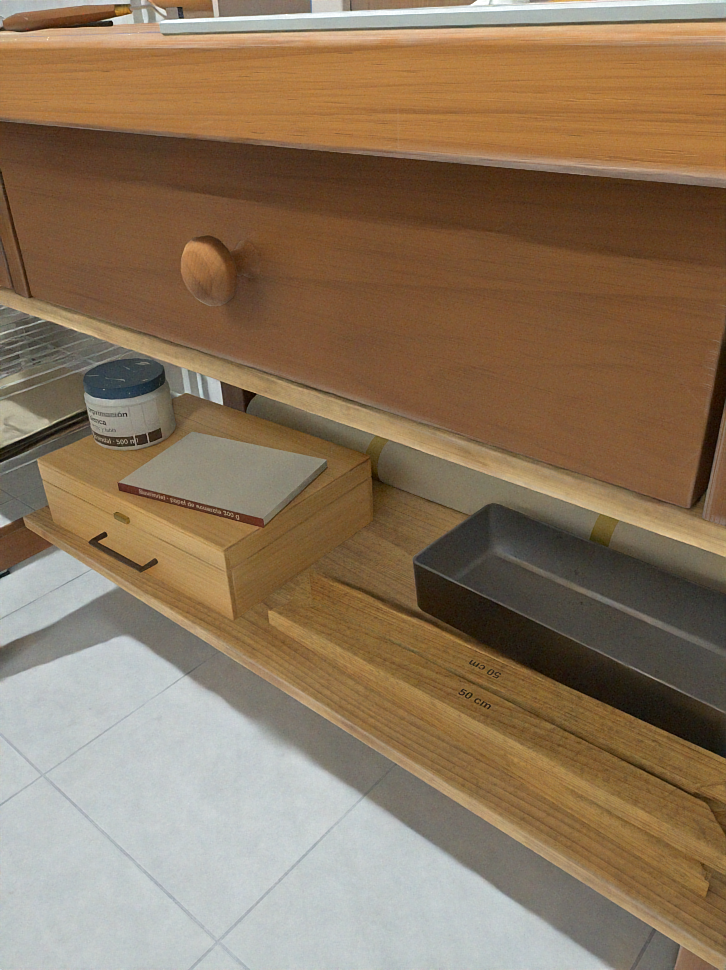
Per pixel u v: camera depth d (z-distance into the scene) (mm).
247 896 866
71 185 459
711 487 279
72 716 1100
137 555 1016
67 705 1118
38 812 968
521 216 285
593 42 203
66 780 1007
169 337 456
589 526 970
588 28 226
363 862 895
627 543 943
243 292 399
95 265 476
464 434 343
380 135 256
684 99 195
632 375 282
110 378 1079
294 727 1067
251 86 283
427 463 1107
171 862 904
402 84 243
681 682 819
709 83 190
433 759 752
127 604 1305
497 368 318
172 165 395
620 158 210
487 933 822
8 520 1539
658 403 279
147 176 411
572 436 308
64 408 1520
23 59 364
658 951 800
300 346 388
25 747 1056
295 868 892
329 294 361
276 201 359
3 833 945
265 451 1051
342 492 1029
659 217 254
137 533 992
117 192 433
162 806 969
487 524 1006
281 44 267
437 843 912
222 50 285
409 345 343
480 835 918
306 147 278
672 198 249
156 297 449
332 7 500
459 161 242
